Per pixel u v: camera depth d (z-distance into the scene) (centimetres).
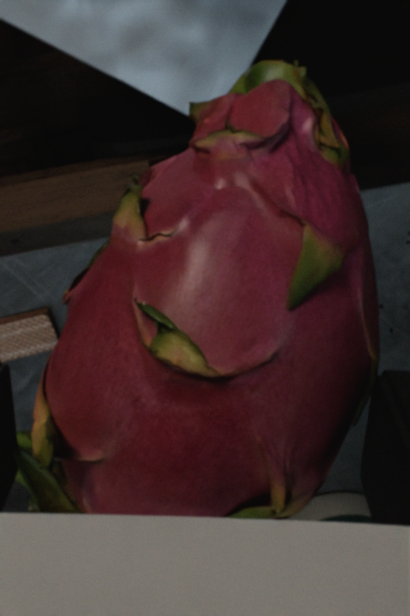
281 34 111.4
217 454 13.5
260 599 8.2
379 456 15.1
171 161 15.7
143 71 54.0
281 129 14.0
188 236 13.5
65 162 118.6
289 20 112.5
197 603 8.1
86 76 111.5
